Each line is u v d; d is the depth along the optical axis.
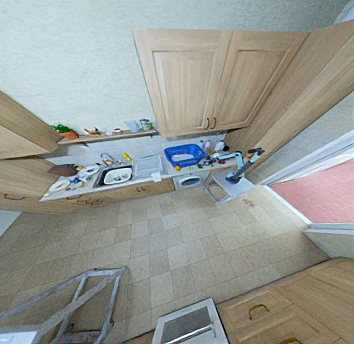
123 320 0.914
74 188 1.131
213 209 1.662
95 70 0.684
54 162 1.263
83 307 0.977
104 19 0.537
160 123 0.848
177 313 0.872
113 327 0.890
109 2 0.502
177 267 1.161
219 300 0.977
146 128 1.055
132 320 0.913
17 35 0.520
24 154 0.811
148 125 1.027
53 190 1.108
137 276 1.119
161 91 0.659
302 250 1.231
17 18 0.485
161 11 0.554
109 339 0.849
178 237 1.383
